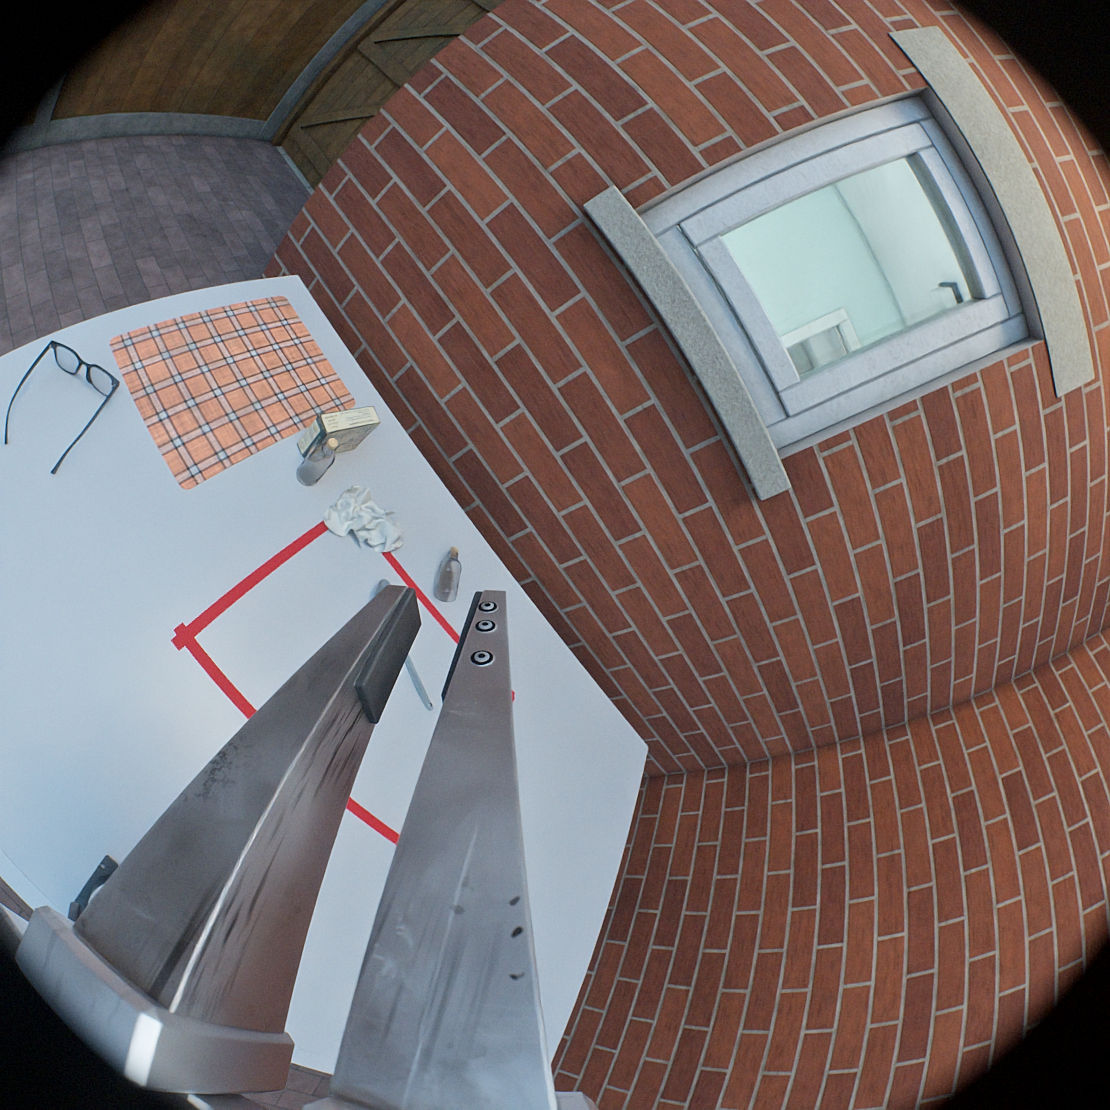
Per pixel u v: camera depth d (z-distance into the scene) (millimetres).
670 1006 597
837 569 742
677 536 830
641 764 1021
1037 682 596
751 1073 331
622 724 1019
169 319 413
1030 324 354
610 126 451
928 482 581
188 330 442
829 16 177
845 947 501
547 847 670
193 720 337
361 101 1368
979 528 569
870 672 835
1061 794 349
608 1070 476
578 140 480
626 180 503
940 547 626
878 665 817
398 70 1212
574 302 649
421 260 674
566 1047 578
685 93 380
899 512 633
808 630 838
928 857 540
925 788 686
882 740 892
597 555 917
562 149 496
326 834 51
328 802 54
